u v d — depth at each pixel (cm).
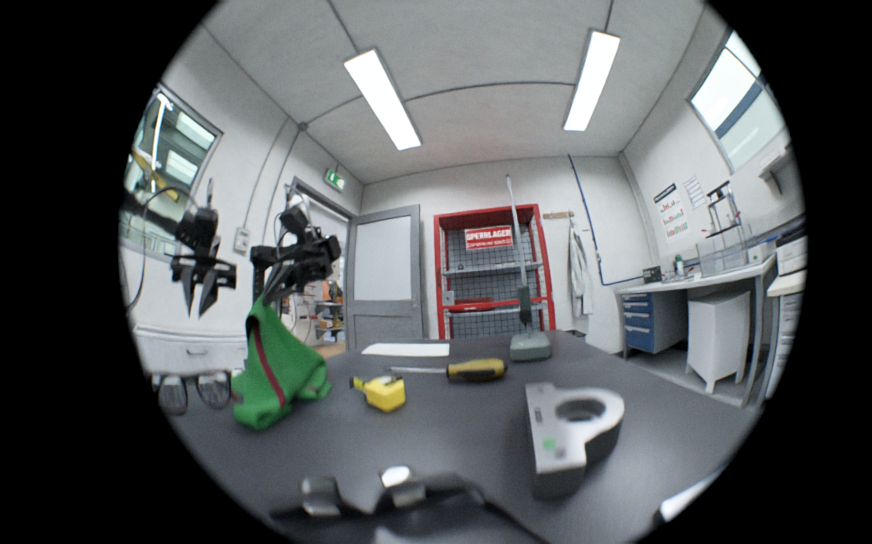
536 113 166.1
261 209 106.0
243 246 86.7
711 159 69.1
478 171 244.7
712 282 55.0
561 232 209.4
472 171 246.0
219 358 40.6
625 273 184.2
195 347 26.8
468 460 10.2
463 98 149.8
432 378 30.1
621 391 14.9
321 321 319.5
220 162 61.2
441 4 64.8
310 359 22.6
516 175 235.5
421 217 240.0
